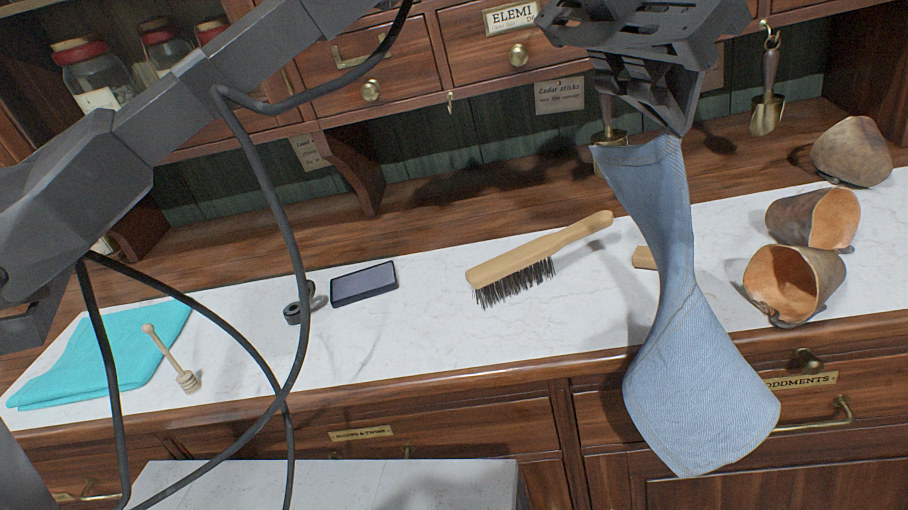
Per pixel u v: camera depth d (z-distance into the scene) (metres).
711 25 0.273
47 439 0.695
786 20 0.670
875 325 0.531
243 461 0.646
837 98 0.888
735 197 0.751
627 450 0.701
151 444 0.736
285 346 0.718
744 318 0.571
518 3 0.669
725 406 0.451
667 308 0.469
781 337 0.546
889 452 0.685
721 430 0.456
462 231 0.852
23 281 0.207
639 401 0.502
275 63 0.243
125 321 0.841
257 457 0.744
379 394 0.620
